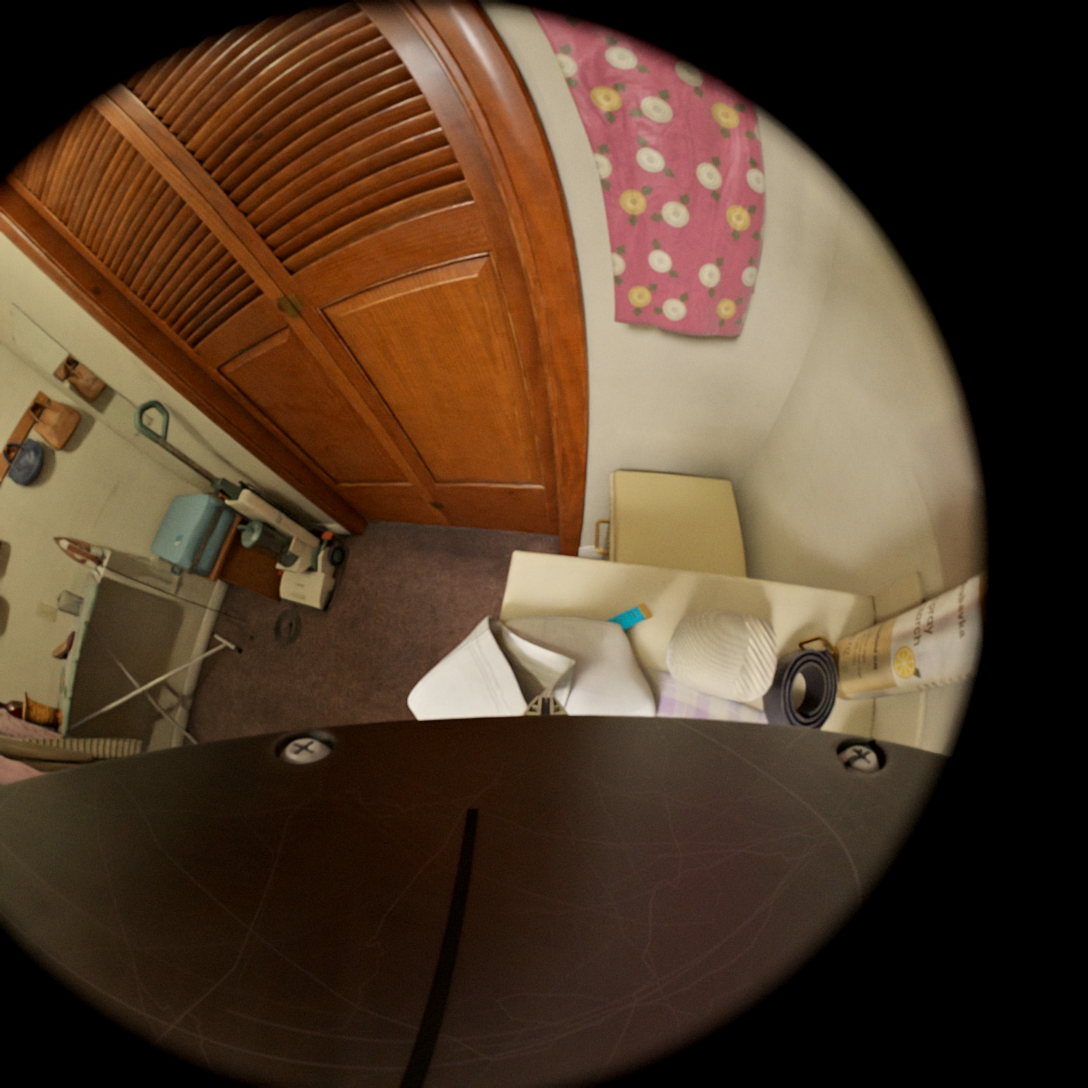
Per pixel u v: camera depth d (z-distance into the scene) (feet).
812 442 0.728
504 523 3.906
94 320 1.390
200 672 5.559
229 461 3.783
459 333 1.659
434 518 4.352
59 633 2.995
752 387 0.974
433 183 0.810
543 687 0.667
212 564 4.110
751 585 0.646
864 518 0.427
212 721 4.907
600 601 0.848
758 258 0.354
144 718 4.348
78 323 1.370
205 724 4.954
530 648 0.708
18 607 2.322
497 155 0.522
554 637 0.791
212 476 3.311
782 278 0.406
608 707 0.610
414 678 3.844
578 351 1.294
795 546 0.934
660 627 0.743
